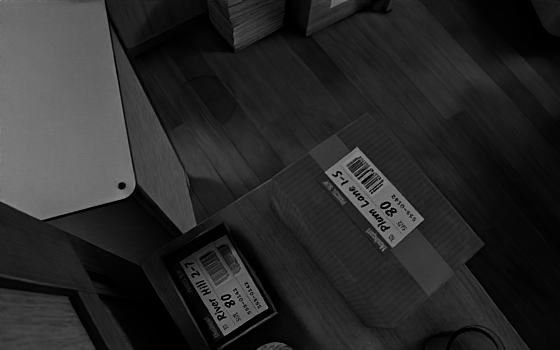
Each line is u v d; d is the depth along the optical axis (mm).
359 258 450
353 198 470
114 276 538
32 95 535
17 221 344
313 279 560
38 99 534
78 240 482
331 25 1682
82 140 520
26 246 332
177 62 1579
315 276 561
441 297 563
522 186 1512
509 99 1628
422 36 1695
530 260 1425
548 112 1625
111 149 518
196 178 1439
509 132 1580
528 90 1651
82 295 390
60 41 564
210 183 1437
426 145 1536
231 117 1519
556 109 1631
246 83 1568
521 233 1454
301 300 550
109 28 576
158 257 556
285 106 1547
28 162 506
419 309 556
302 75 1594
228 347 526
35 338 284
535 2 1657
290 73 1594
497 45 1711
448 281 570
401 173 484
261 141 1497
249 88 1562
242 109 1533
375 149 491
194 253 552
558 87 1667
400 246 456
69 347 324
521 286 1394
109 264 551
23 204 489
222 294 538
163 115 1505
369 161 485
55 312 339
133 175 509
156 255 556
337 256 449
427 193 478
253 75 1581
